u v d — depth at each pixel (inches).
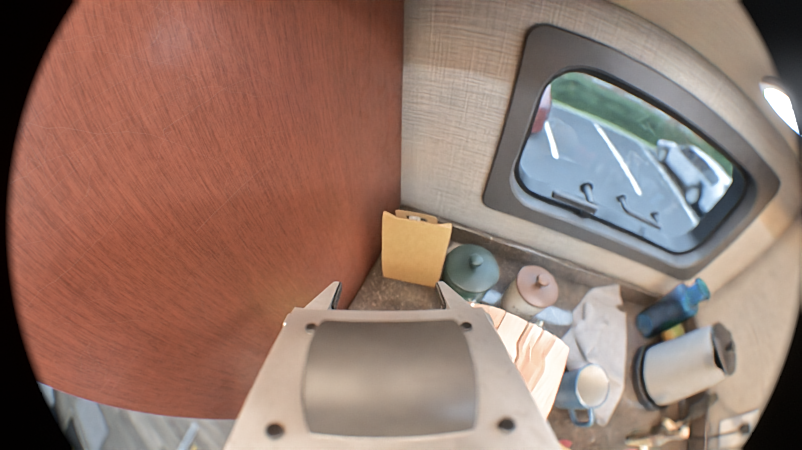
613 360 13.71
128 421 19.85
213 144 4.79
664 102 7.11
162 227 3.93
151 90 2.63
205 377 5.72
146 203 3.37
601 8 6.15
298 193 9.03
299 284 10.93
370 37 9.18
